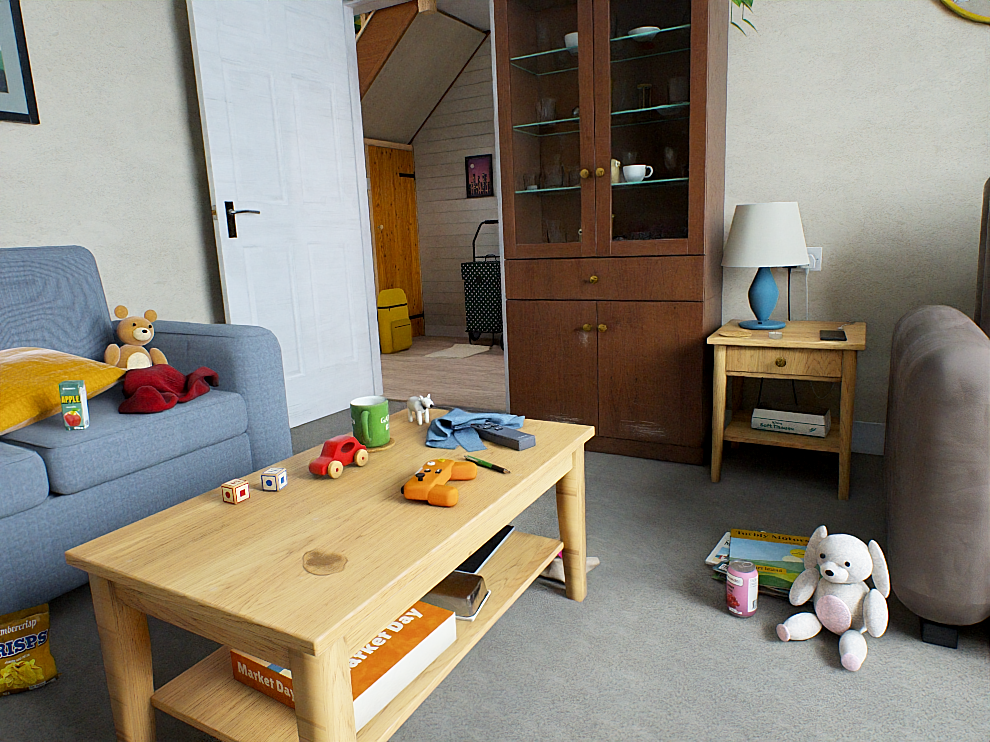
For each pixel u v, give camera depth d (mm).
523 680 1293
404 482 1219
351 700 839
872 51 2207
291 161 2995
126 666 1028
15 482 1432
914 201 2228
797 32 2302
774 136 2398
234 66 2723
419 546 965
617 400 2492
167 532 1052
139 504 1722
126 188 2540
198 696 1067
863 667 1285
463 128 5250
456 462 1225
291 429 3097
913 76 2166
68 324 2098
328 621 786
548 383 2623
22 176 2226
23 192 2231
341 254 3304
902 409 1310
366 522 1055
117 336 2280
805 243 2177
